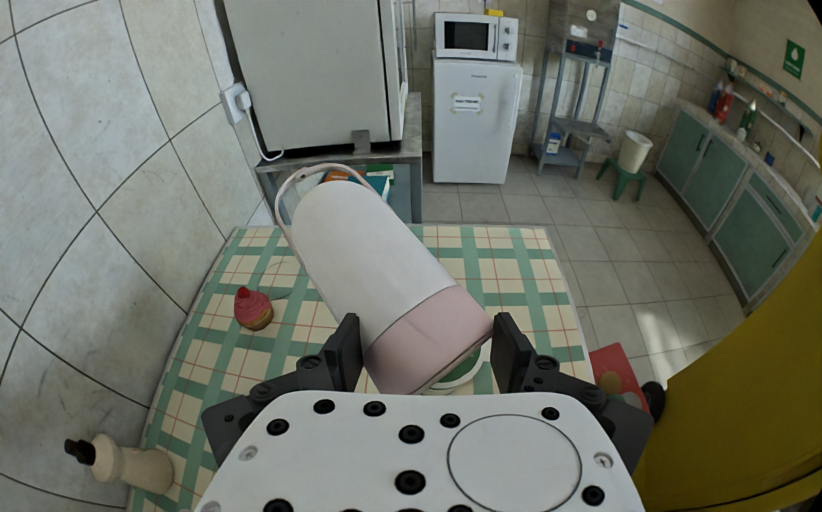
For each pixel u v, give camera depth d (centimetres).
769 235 67.0
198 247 49.6
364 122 62.1
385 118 61.0
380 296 13.9
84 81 18.4
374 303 13.9
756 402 22.6
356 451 5.3
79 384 20.4
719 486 20.6
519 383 9.7
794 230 44.2
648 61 126.5
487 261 48.1
